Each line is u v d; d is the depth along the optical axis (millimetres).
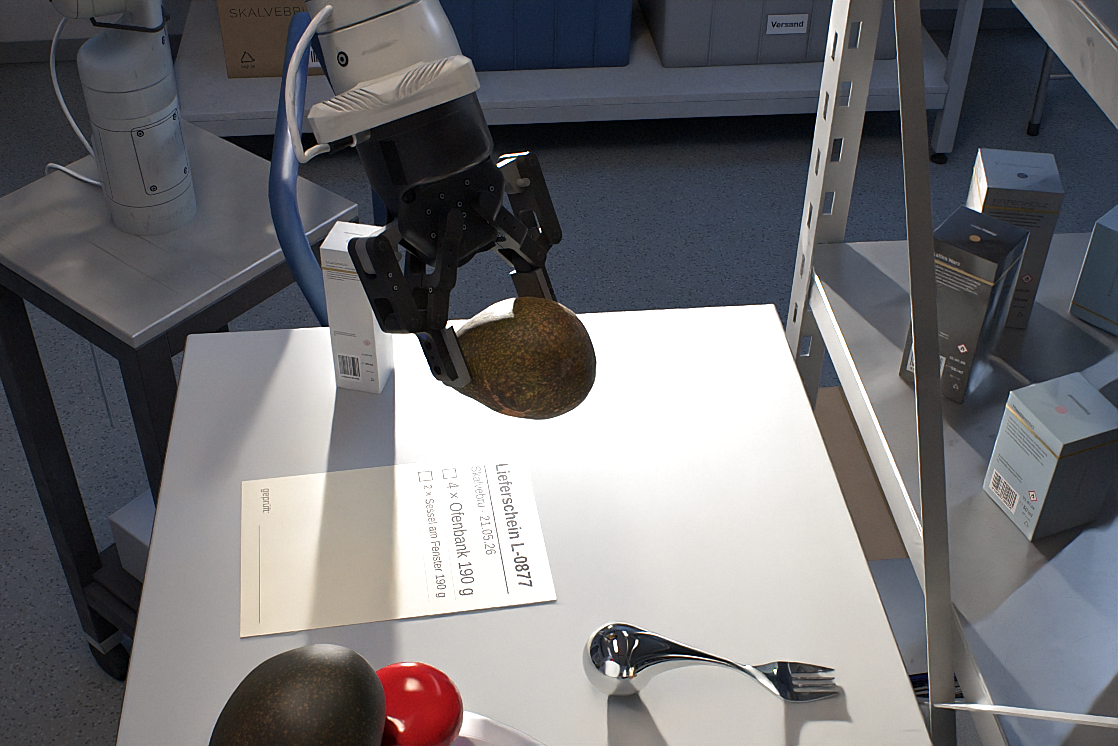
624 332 1144
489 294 2697
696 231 2878
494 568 938
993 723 780
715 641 892
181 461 1017
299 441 1036
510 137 3172
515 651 884
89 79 1348
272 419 1055
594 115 2942
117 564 1843
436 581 928
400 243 779
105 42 1354
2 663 1981
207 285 1390
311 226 1476
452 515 977
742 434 1048
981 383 1004
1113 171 3094
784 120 3251
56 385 2468
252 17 2880
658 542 960
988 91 3382
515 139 3165
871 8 1011
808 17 2978
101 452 2333
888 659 881
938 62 3067
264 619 901
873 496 1764
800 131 3211
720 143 3162
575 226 2887
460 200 789
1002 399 991
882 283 1100
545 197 835
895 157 3125
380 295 764
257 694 537
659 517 978
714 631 898
